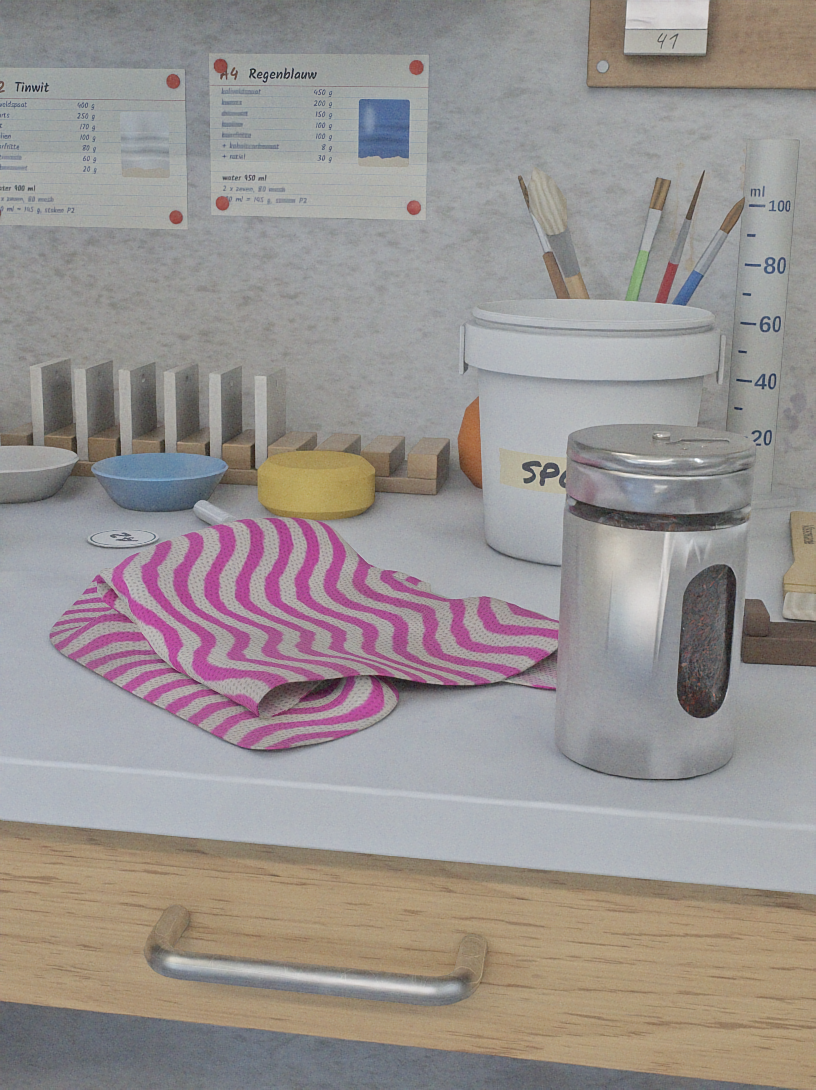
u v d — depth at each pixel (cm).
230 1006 53.9
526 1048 52.4
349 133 96.2
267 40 95.7
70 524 81.9
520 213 95.8
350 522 83.6
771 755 50.9
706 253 88.0
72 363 103.3
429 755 50.3
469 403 99.4
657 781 48.5
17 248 101.9
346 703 53.7
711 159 93.1
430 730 52.6
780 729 53.3
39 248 101.7
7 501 86.4
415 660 58.5
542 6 92.5
